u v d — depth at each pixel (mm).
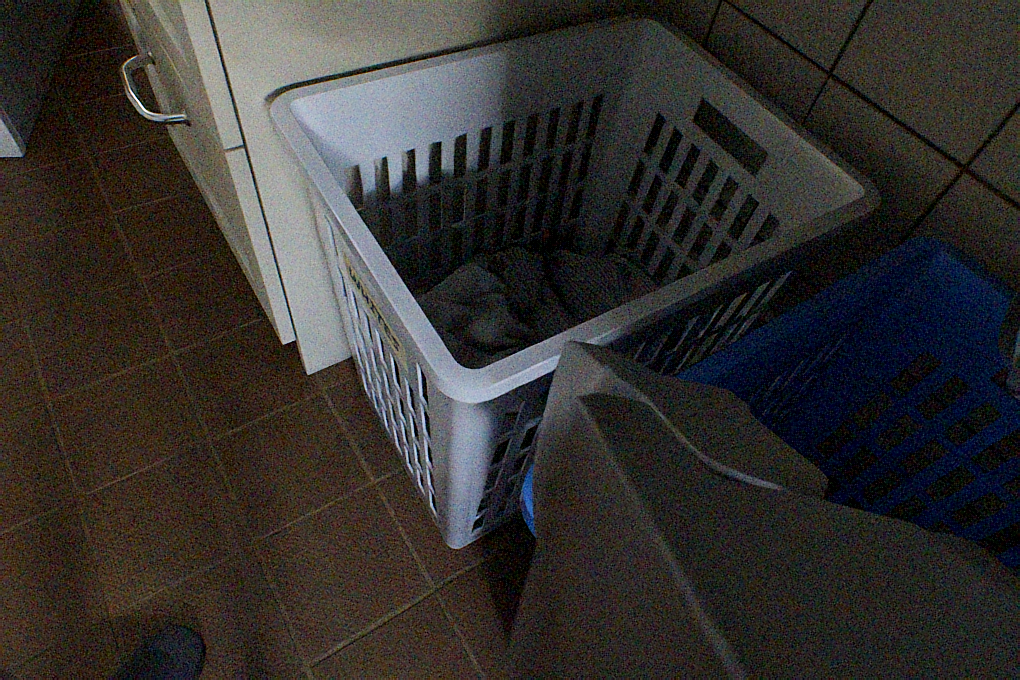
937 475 601
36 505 751
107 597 704
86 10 1335
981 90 535
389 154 632
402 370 560
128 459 794
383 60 594
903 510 740
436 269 799
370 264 443
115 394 843
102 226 1005
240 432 832
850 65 617
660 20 688
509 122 746
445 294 700
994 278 508
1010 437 628
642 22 689
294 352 911
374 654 700
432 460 675
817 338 514
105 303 923
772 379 524
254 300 956
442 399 472
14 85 1058
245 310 943
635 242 963
